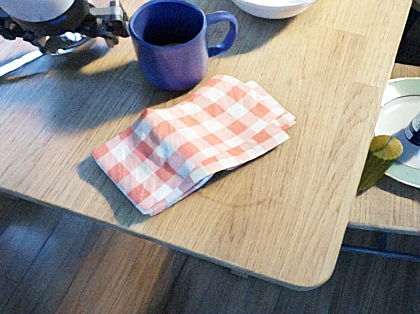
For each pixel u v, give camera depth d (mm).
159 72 492
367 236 1189
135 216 452
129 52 568
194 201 459
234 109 507
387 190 767
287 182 468
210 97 510
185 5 486
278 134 486
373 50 560
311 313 1092
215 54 534
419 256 963
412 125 776
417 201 755
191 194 463
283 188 465
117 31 500
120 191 467
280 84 536
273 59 556
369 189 769
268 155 486
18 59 546
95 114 519
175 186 447
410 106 849
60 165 485
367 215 744
